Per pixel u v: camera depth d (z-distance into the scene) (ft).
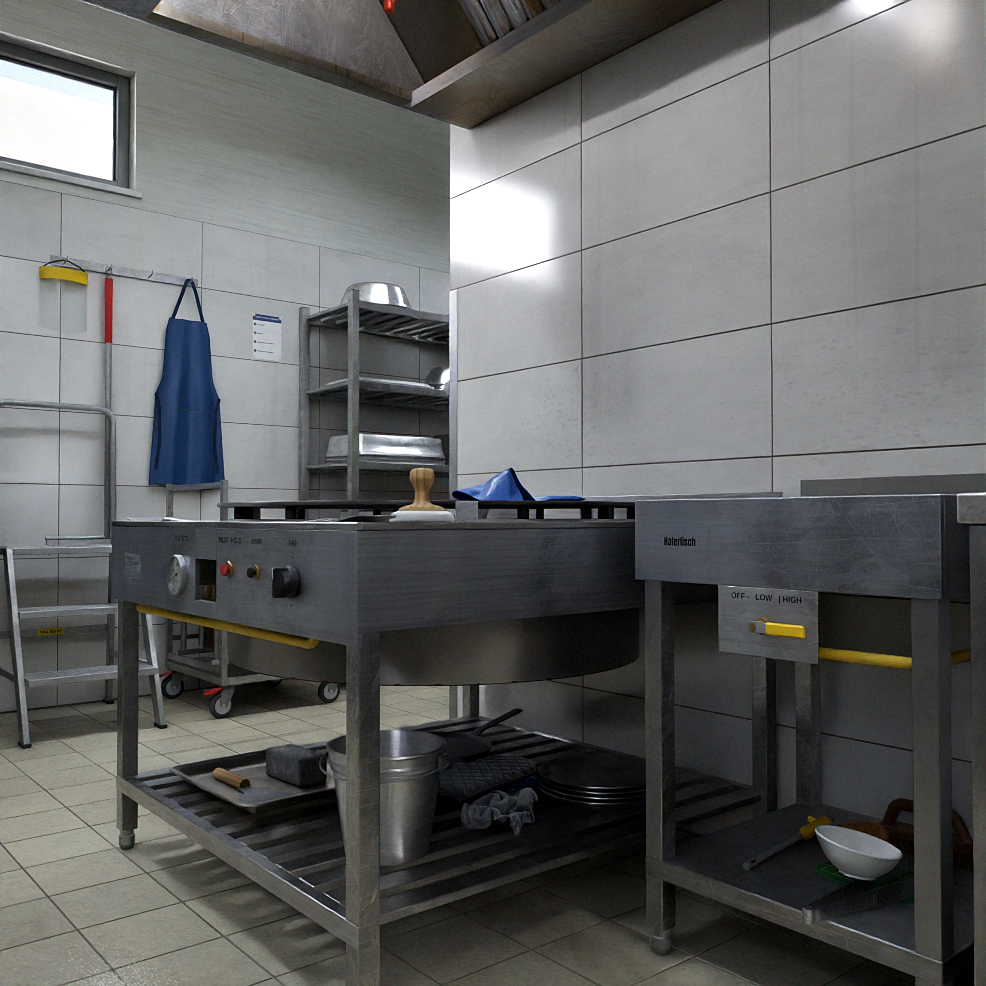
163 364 13.431
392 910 4.707
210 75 14.046
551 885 6.447
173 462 13.417
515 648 5.612
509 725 8.888
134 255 13.287
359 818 4.524
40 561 12.435
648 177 7.905
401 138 16.232
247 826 5.990
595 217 8.377
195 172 13.874
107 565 12.981
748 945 5.541
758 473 7.037
